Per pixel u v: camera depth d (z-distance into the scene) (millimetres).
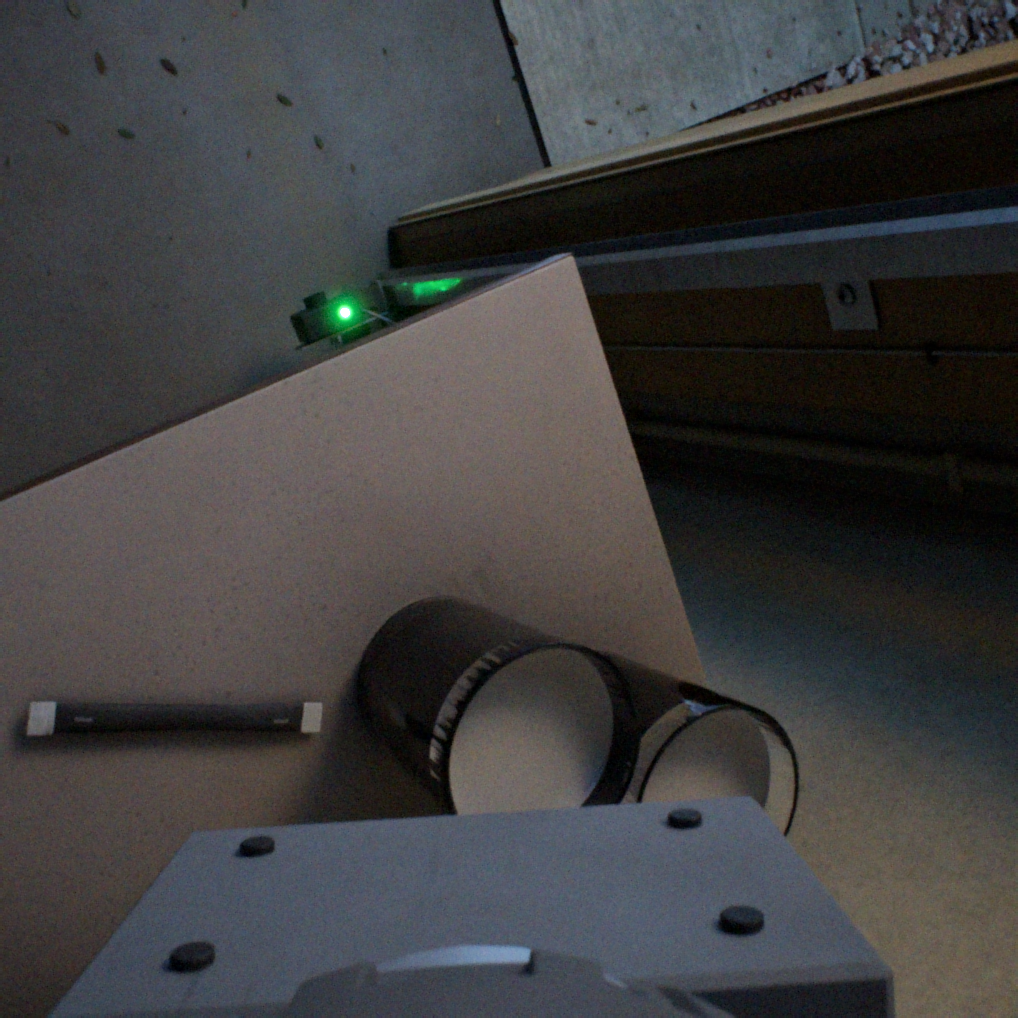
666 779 443
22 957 420
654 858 183
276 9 1332
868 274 619
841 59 1728
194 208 1320
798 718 613
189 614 431
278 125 1352
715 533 885
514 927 159
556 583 505
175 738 435
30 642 406
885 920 460
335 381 445
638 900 166
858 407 799
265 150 1348
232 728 439
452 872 182
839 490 880
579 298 491
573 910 164
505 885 175
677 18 1585
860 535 794
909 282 708
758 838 189
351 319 1248
